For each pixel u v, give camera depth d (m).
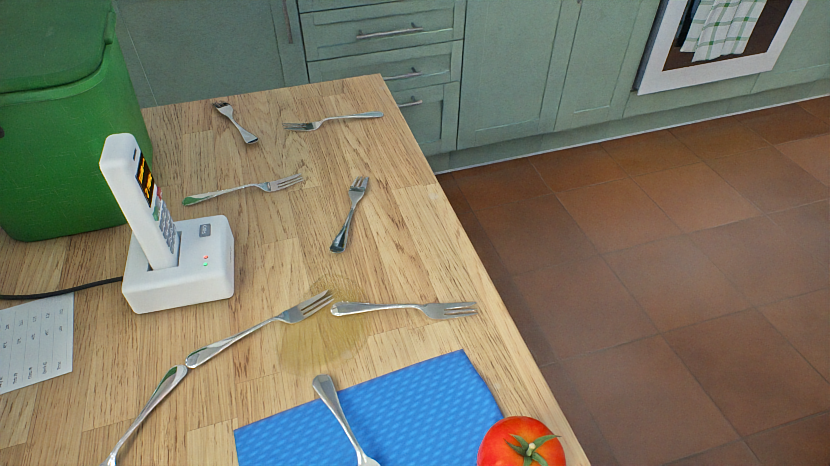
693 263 1.819
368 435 0.463
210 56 1.526
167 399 0.488
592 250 1.861
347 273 0.592
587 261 1.825
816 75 2.335
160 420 0.474
